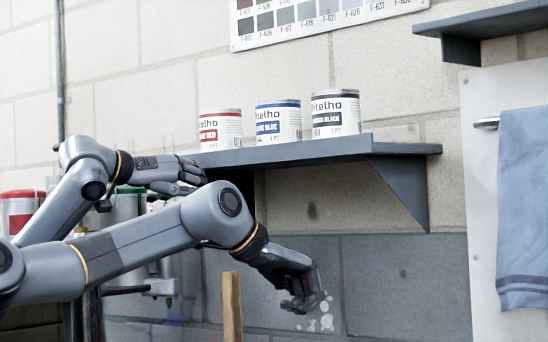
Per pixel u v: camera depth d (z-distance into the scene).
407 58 1.616
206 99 2.005
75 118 2.377
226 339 1.743
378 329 1.660
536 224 1.338
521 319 1.449
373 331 1.669
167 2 2.104
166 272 1.798
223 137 1.725
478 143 1.506
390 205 1.644
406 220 1.618
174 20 2.085
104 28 2.284
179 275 2.069
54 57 2.450
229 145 1.728
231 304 1.737
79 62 2.364
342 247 1.725
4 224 1.754
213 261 1.986
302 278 1.354
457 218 1.542
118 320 2.240
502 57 1.481
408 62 1.615
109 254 1.175
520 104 1.451
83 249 1.150
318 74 1.769
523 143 1.358
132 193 1.800
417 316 1.599
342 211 1.725
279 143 1.557
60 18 2.408
